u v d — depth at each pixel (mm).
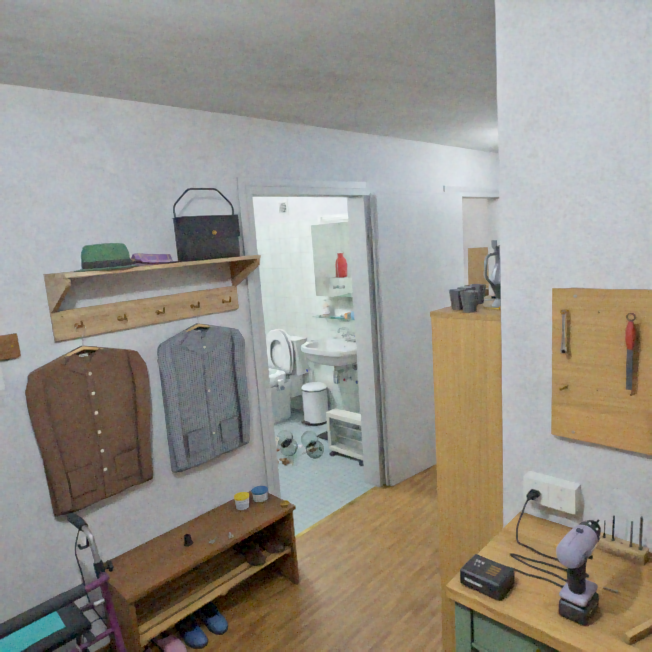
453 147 4064
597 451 1405
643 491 1339
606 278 1314
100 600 1686
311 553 2938
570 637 1085
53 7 1309
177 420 2362
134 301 2246
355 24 1569
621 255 1281
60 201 2016
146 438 2257
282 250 5194
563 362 1401
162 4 1344
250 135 2651
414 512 3290
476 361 1685
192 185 2431
